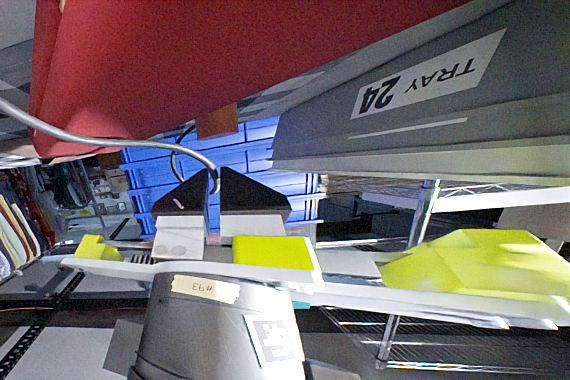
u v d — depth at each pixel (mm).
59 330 2398
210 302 61
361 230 3538
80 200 4575
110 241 122
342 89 166
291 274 59
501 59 86
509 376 1317
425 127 114
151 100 60
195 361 52
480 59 91
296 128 226
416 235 549
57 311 2393
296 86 156
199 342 55
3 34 59
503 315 50
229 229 82
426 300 55
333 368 54
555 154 77
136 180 690
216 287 63
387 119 131
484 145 89
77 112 61
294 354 54
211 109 82
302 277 57
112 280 3347
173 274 75
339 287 63
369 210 3465
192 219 92
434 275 56
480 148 90
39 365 1969
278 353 52
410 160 123
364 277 64
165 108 70
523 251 50
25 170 1983
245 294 61
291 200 629
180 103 67
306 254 61
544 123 77
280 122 259
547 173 78
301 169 224
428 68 110
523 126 82
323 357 1618
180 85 52
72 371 1850
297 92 176
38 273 4097
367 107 144
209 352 53
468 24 96
